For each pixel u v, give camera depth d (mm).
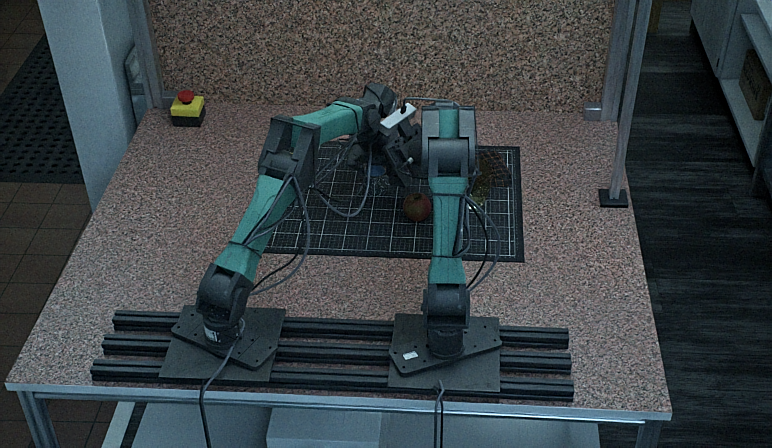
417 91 2601
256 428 2635
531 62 2527
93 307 2036
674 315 3291
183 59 2592
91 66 2581
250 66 2591
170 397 1894
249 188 2358
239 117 2610
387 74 2576
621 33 2429
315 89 2619
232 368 1846
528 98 2592
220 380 1827
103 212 2289
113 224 2253
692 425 2925
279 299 2049
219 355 1873
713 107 4310
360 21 2489
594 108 2557
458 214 1754
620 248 2168
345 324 1952
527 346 1929
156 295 2063
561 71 2537
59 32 2525
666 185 3866
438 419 2652
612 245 2176
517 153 2459
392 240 2194
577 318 1995
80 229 3685
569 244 2180
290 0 2468
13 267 3518
